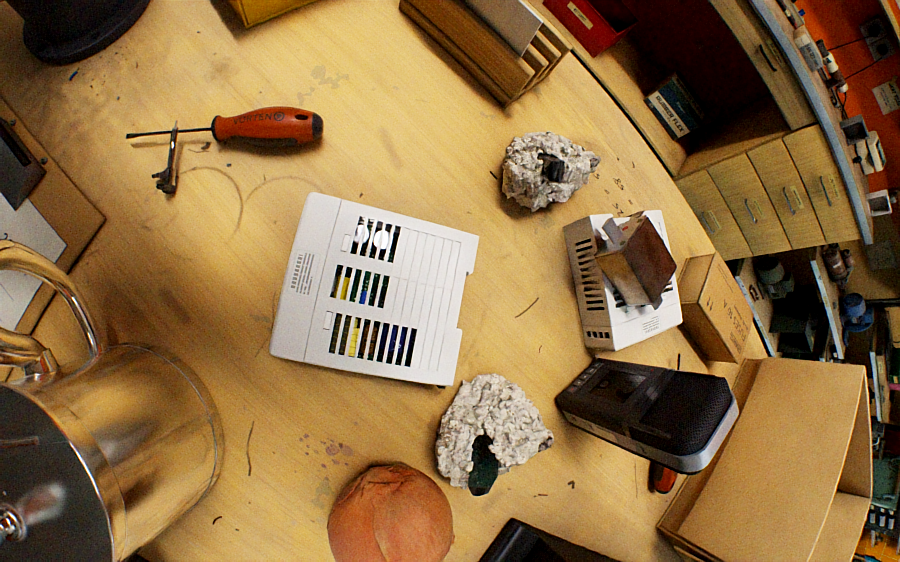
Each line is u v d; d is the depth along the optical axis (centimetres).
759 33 67.1
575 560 19.0
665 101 123.7
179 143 17.3
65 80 14.1
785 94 73.5
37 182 13.0
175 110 17.3
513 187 22.7
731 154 104.8
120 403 10.2
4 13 11.2
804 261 145.5
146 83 16.5
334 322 17.1
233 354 17.6
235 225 18.4
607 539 25.2
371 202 21.4
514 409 19.6
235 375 17.5
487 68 23.6
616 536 25.5
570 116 28.1
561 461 24.2
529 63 22.9
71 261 14.0
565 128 27.7
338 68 21.4
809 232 95.8
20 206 12.4
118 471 8.4
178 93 17.4
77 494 6.5
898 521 109.0
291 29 20.4
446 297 18.8
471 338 22.7
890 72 62.5
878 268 107.9
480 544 21.3
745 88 116.5
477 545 21.2
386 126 22.2
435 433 21.2
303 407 18.7
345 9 22.0
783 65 68.0
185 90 17.6
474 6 20.1
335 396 19.4
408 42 23.5
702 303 26.1
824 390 22.8
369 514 13.9
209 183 17.9
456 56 24.2
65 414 7.5
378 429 20.0
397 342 17.5
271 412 18.0
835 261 106.2
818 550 26.5
